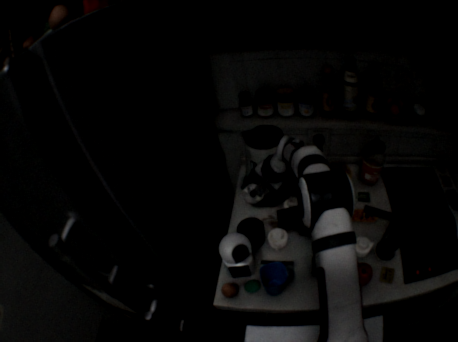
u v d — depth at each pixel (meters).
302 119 0.867
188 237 0.656
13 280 0.582
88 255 0.416
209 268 0.814
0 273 0.510
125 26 0.354
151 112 0.478
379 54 0.698
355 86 0.737
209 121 0.835
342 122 0.821
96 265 0.451
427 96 0.738
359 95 0.843
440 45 0.540
